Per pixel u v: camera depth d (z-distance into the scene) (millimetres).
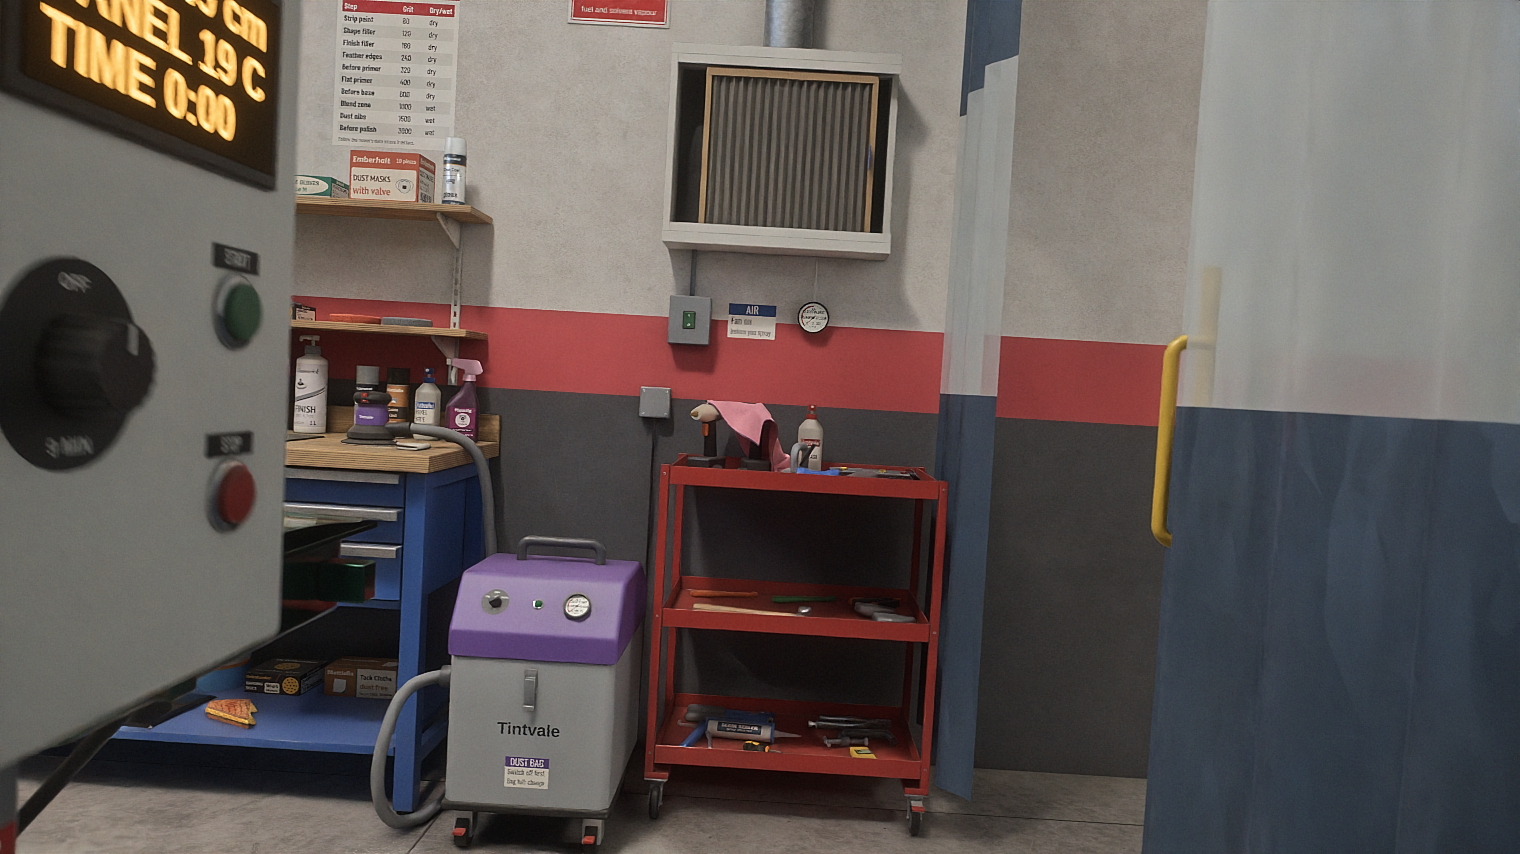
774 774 2911
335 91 2990
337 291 3016
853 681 3044
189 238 403
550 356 3015
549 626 2308
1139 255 2978
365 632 3059
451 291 3011
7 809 425
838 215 2850
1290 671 885
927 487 2526
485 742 2314
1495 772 650
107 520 364
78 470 347
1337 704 847
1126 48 2953
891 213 2983
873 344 3000
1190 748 1113
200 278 412
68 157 333
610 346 3011
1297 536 883
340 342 3023
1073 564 3019
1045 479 3010
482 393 3023
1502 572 648
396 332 2799
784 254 2972
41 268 324
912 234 2985
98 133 347
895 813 2690
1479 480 661
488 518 2743
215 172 418
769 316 2995
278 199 471
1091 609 3024
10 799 426
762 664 3046
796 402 3011
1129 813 2780
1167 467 1260
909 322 2996
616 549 3037
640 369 3013
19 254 315
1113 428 3000
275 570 489
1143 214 2972
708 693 3052
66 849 2243
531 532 3039
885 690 3044
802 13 2825
